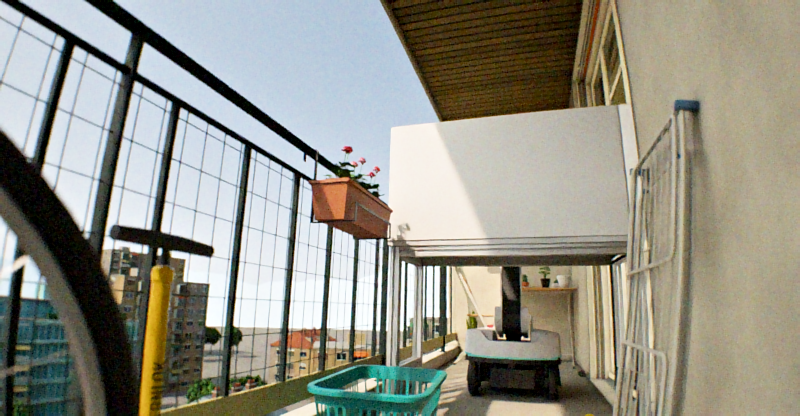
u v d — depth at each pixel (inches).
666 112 46.55
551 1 98.73
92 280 13.45
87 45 27.91
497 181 73.59
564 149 71.02
